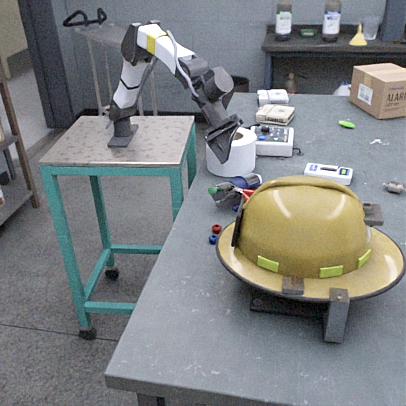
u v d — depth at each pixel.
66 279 2.256
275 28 3.503
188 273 0.971
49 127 4.107
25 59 5.983
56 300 2.126
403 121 1.685
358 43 3.050
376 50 3.016
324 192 0.774
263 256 0.791
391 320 0.832
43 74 3.824
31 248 2.497
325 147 1.509
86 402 1.650
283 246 0.761
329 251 0.749
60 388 1.707
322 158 1.437
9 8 5.568
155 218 2.714
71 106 3.982
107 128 1.592
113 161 1.426
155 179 3.154
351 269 0.781
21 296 2.160
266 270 0.800
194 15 3.601
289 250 0.758
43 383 1.729
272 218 0.767
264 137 1.466
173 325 0.842
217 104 1.150
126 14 3.711
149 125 1.690
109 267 2.191
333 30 3.131
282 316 0.851
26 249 2.491
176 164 1.399
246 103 1.936
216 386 0.725
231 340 0.806
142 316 0.866
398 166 1.368
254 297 0.882
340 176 1.271
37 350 1.870
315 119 1.739
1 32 5.411
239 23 3.562
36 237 2.589
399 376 0.728
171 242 1.072
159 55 1.217
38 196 3.008
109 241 2.112
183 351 0.789
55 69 3.786
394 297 0.883
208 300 0.896
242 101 1.961
